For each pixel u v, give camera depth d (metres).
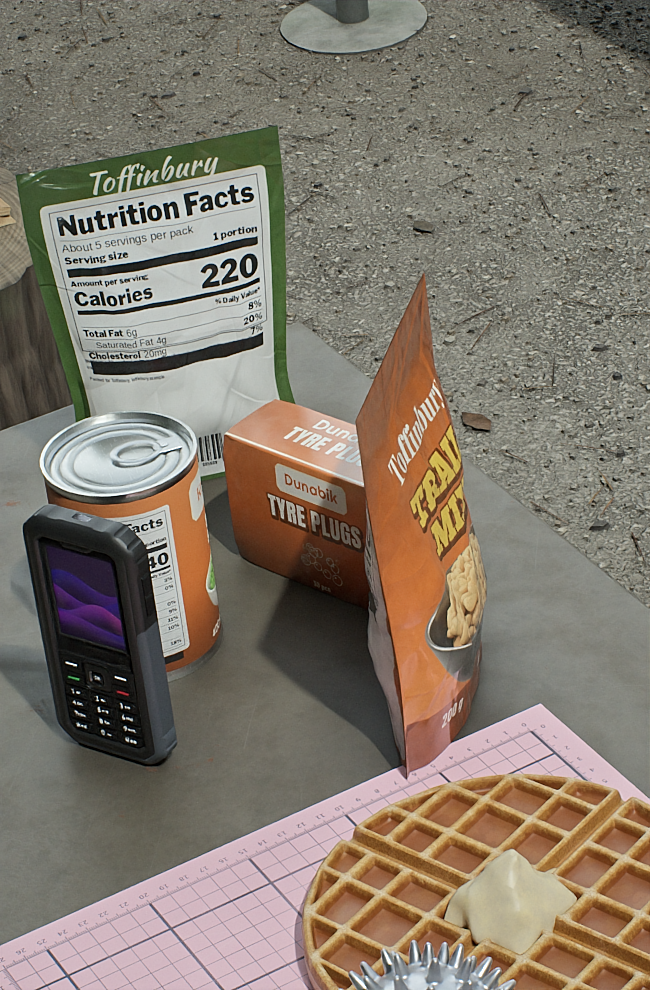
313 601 1.466
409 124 4.056
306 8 4.398
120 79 4.260
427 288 3.666
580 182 3.863
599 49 4.198
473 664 1.354
